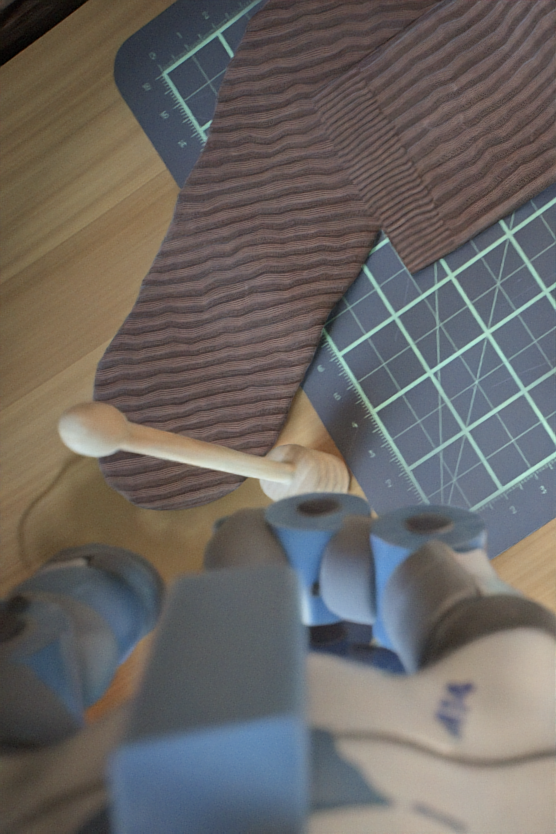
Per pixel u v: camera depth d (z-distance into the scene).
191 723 0.069
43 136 0.322
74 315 0.313
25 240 0.319
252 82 0.299
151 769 0.068
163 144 0.309
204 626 0.083
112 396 0.301
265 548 0.155
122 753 0.067
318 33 0.296
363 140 0.284
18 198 0.322
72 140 0.320
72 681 0.145
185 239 0.300
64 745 0.094
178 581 0.092
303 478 0.260
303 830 0.075
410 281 0.285
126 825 0.069
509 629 0.116
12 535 0.308
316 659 0.105
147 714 0.070
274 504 0.165
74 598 0.159
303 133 0.294
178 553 0.295
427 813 0.086
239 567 0.154
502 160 0.276
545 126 0.273
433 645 0.126
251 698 0.072
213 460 0.221
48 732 0.123
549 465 0.269
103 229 0.314
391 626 0.141
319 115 0.291
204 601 0.088
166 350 0.299
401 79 0.284
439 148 0.280
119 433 0.184
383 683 0.103
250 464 0.237
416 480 0.278
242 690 0.074
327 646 0.170
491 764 0.098
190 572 0.293
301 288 0.287
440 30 0.282
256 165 0.296
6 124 0.325
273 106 0.297
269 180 0.295
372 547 0.152
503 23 0.277
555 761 0.100
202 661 0.078
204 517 0.295
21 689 0.128
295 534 0.154
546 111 0.272
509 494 0.270
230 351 0.294
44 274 0.317
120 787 0.068
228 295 0.294
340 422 0.285
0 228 0.322
